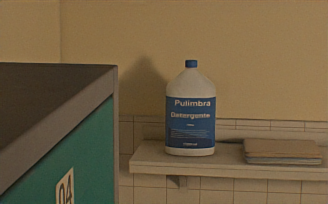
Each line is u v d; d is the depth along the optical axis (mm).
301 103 2094
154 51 2122
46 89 478
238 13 2068
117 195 608
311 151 1928
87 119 495
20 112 406
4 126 372
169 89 1961
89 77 528
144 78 2141
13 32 1725
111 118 572
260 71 2092
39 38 1939
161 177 2184
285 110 2104
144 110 2160
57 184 416
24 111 409
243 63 2094
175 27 2100
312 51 2061
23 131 362
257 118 2120
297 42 2062
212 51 2099
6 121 383
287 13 2050
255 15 2063
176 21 2096
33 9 1875
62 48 2156
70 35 2145
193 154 1977
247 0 2058
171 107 1963
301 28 2053
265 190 2150
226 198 2171
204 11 2080
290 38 2062
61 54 2160
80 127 473
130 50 2130
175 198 2191
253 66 2092
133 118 2160
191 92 1944
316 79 2075
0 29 1634
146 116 2153
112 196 586
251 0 2056
